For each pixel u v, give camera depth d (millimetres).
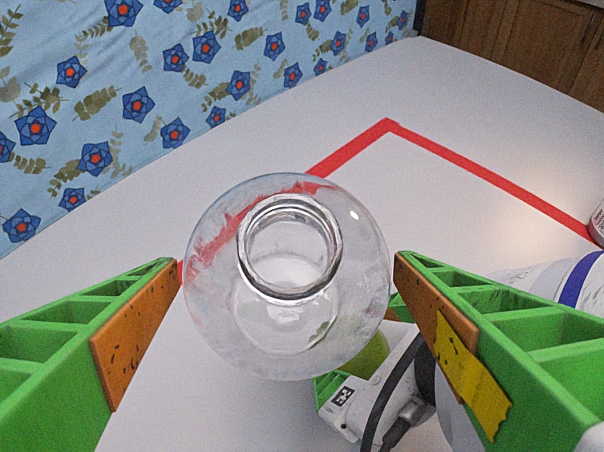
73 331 54
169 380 316
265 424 292
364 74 721
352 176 504
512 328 56
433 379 161
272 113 617
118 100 437
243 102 610
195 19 453
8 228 399
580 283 96
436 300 70
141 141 500
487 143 562
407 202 469
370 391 186
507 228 438
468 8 1514
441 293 70
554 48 1334
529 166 524
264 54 582
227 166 521
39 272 395
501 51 1526
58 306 64
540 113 640
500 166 522
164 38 436
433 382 161
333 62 729
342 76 714
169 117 514
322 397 228
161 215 457
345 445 279
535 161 533
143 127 490
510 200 472
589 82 1298
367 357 276
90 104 410
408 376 176
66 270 398
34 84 340
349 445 279
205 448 277
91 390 51
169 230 440
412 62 771
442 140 564
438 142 560
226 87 564
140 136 494
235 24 505
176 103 510
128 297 69
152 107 483
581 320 53
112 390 56
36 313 59
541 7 1271
